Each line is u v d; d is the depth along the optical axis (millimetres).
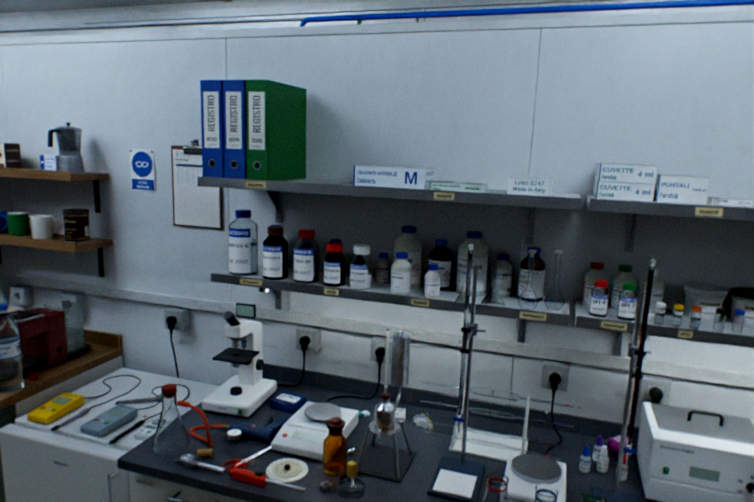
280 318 2195
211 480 1579
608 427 1869
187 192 2249
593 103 1734
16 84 2448
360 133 1989
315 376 2195
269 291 2216
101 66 2291
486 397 2003
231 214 2212
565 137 1776
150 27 5202
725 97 1621
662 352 1791
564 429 1917
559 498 1446
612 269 1797
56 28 5512
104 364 2411
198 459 1652
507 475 1541
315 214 2097
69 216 2289
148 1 4953
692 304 1647
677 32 1632
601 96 1724
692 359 1766
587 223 1798
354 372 2156
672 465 1514
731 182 1652
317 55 1991
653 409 1681
